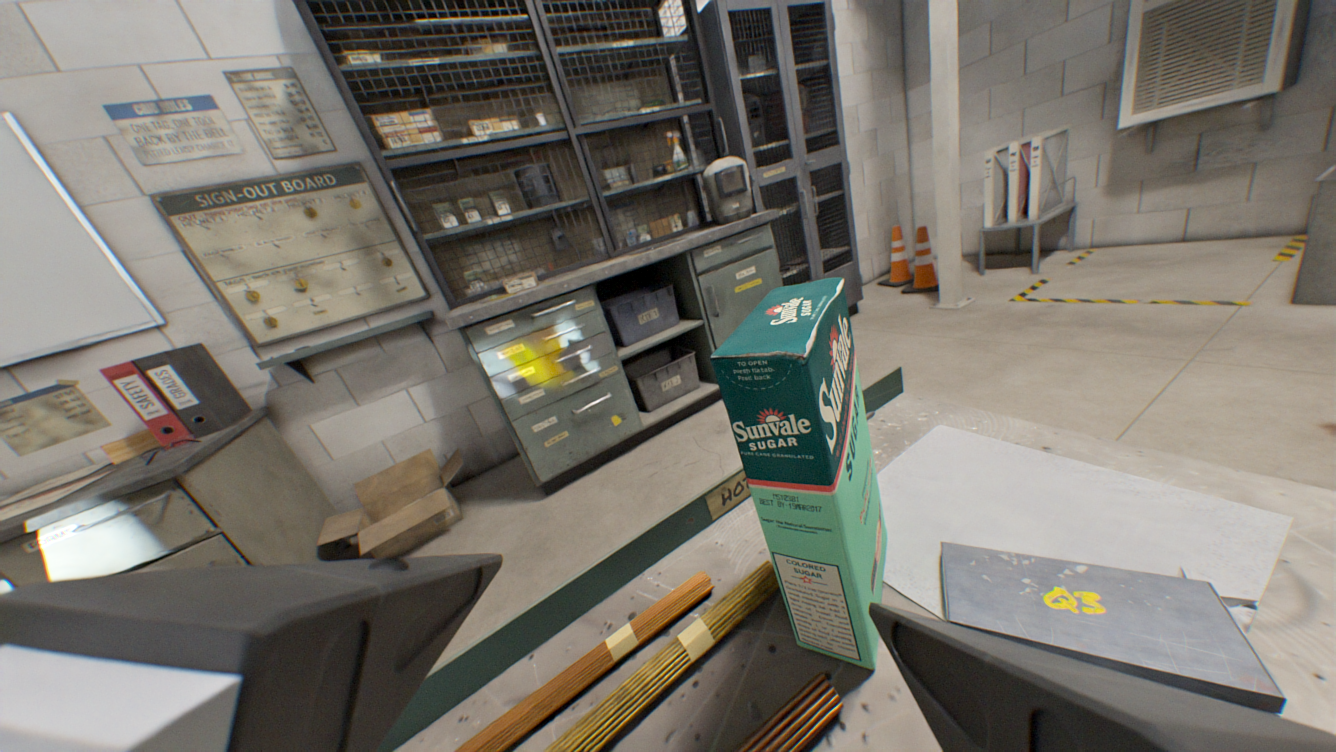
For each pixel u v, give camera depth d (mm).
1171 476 254
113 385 1399
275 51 1667
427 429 2150
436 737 231
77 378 1563
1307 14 1970
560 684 224
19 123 1402
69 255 1498
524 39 2061
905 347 2301
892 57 3339
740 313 2217
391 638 59
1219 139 2329
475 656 244
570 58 1980
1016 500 265
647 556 294
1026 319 2214
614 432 1964
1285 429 1189
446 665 237
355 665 54
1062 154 2742
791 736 177
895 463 325
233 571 55
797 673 208
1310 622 176
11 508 1278
